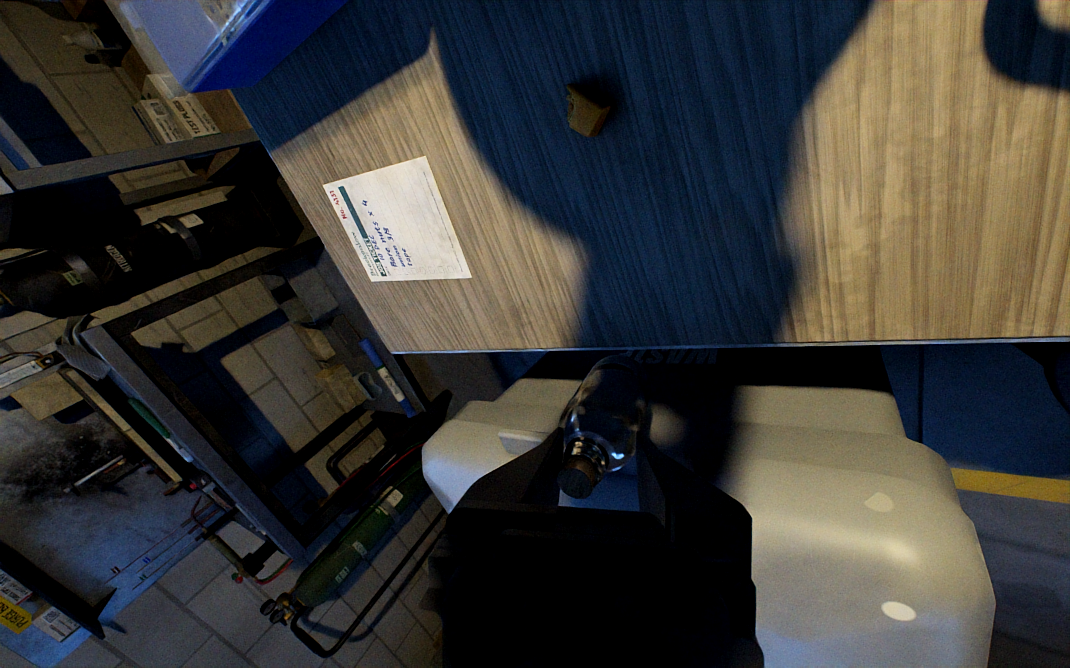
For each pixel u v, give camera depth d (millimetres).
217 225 1701
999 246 183
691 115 215
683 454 287
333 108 338
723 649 90
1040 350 634
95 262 1417
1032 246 178
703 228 243
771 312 249
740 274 246
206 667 1768
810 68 183
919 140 178
